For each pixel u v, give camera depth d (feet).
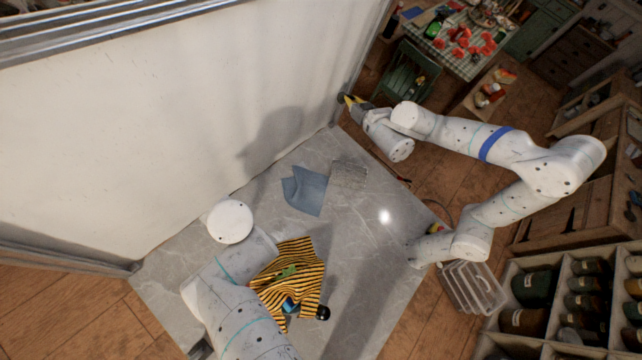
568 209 6.569
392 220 4.125
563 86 12.671
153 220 2.572
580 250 5.533
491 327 5.973
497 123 10.194
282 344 1.215
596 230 5.475
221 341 1.269
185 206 2.888
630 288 4.353
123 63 1.274
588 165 1.752
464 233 2.814
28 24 0.900
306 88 3.012
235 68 1.895
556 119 10.903
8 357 3.930
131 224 2.351
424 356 5.483
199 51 1.554
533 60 13.380
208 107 1.987
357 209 4.052
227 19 1.543
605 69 12.204
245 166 3.296
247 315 1.339
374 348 3.196
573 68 12.033
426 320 5.849
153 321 4.579
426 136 2.689
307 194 3.936
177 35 1.389
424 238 3.576
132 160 1.798
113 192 1.871
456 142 2.364
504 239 7.542
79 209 1.759
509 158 2.014
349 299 3.389
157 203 2.416
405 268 3.800
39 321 4.201
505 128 2.093
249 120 2.576
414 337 5.610
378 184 4.386
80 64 1.145
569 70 12.169
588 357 4.135
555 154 1.818
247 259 1.752
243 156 3.041
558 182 1.766
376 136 2.736
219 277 1.665
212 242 3.277
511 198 2.347
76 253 2.076
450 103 9.995
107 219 2.053
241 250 1.768
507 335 5.364
